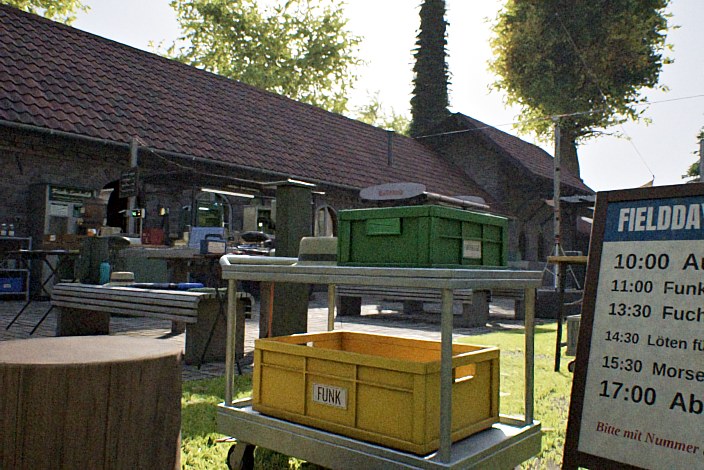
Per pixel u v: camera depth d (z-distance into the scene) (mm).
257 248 4481
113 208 12062
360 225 1520
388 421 1429
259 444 1628
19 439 1005
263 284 4671
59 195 9431
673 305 1342
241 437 1678
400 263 1422
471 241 1521
